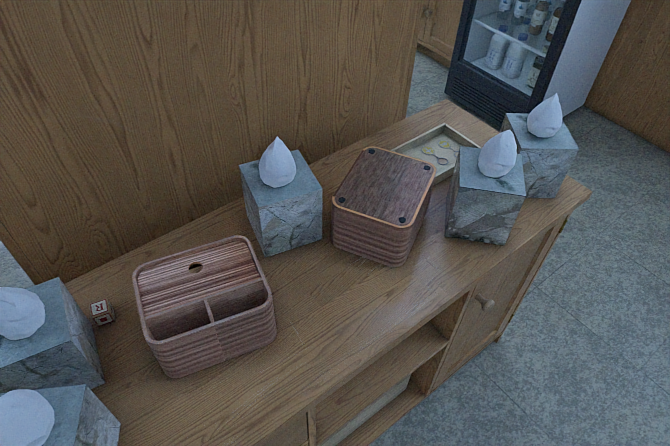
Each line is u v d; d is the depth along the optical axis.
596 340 1.735
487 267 0.999
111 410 0.781
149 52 0.938
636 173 2.370
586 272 1.945
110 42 0.879
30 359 0.684
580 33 2.133
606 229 2.108
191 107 1.077
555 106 0.997
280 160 0.876
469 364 1.663
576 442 1.489
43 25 0.792
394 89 1.501
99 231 1.123
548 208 1.120
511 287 1.352
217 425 0.770
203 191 1.257
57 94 0.875
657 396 1.594
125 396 0.798
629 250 2.029
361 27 1.253
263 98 1.193
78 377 0.765
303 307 0.924
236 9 0.999
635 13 2.318
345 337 0.883
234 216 1.080
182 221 1.274
